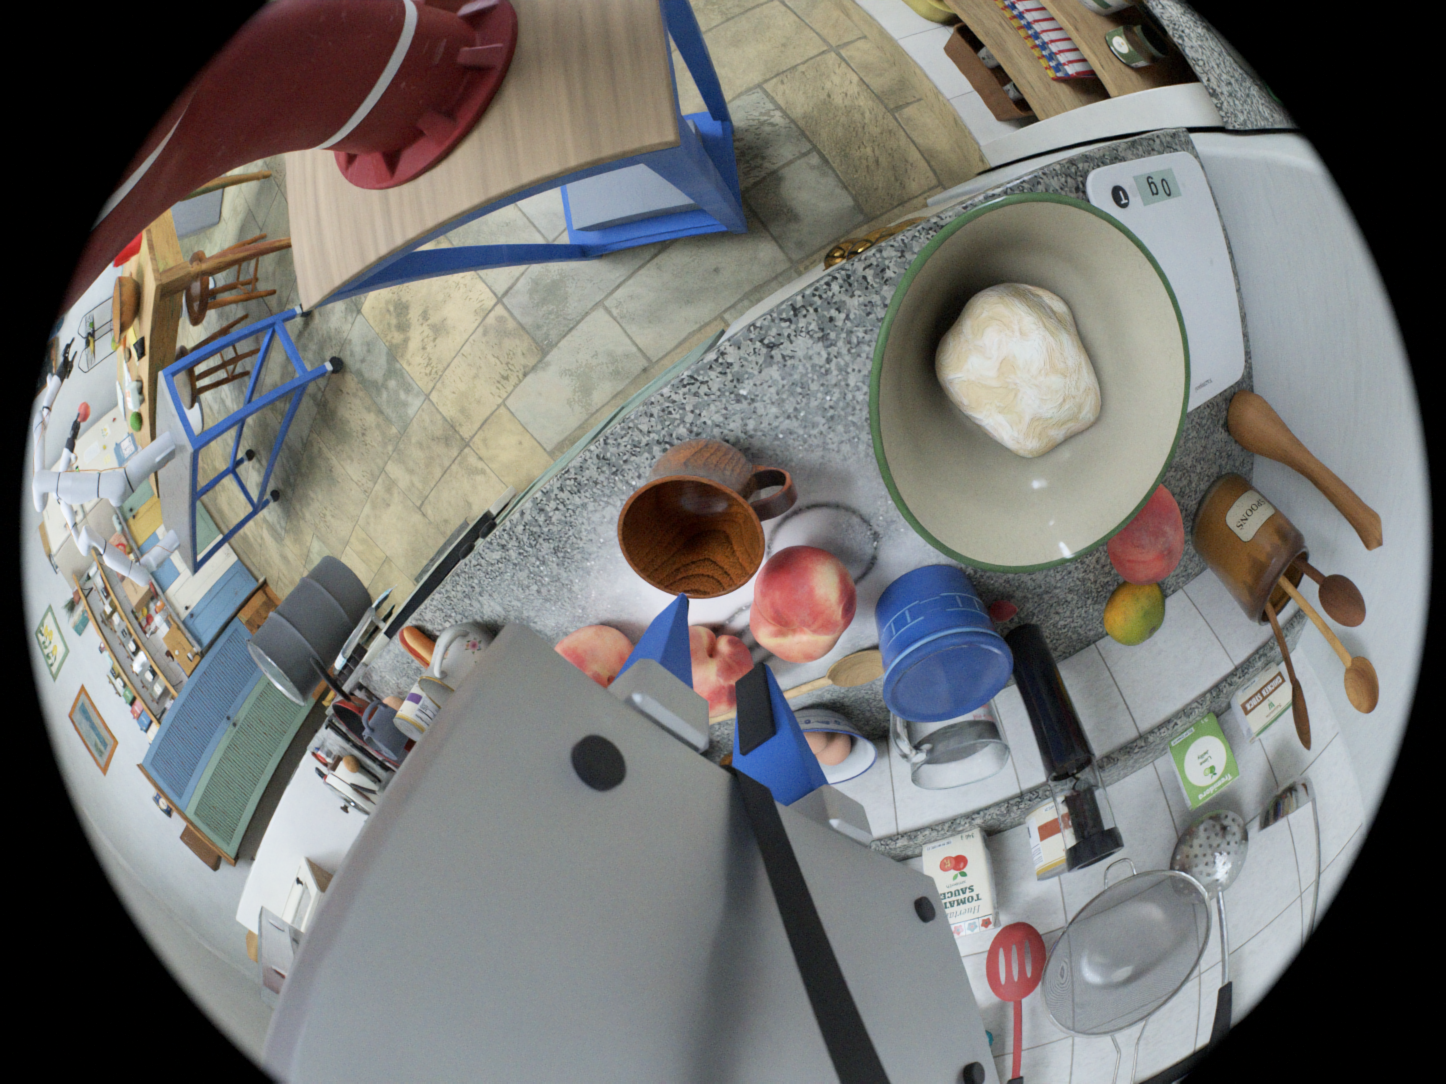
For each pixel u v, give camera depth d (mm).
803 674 464
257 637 1257
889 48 533
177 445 544
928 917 55
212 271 475
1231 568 229
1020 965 214
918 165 764
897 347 212
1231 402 211
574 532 384
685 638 100
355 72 74
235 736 1444
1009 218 151
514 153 207
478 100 169
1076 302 202
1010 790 362
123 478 326
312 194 194
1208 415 232
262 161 549
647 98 186
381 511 1575
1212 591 302
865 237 409
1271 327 133
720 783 53
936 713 340
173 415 484
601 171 248
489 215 911
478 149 202
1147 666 330
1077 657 411
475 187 221
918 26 441
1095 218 128
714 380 296
